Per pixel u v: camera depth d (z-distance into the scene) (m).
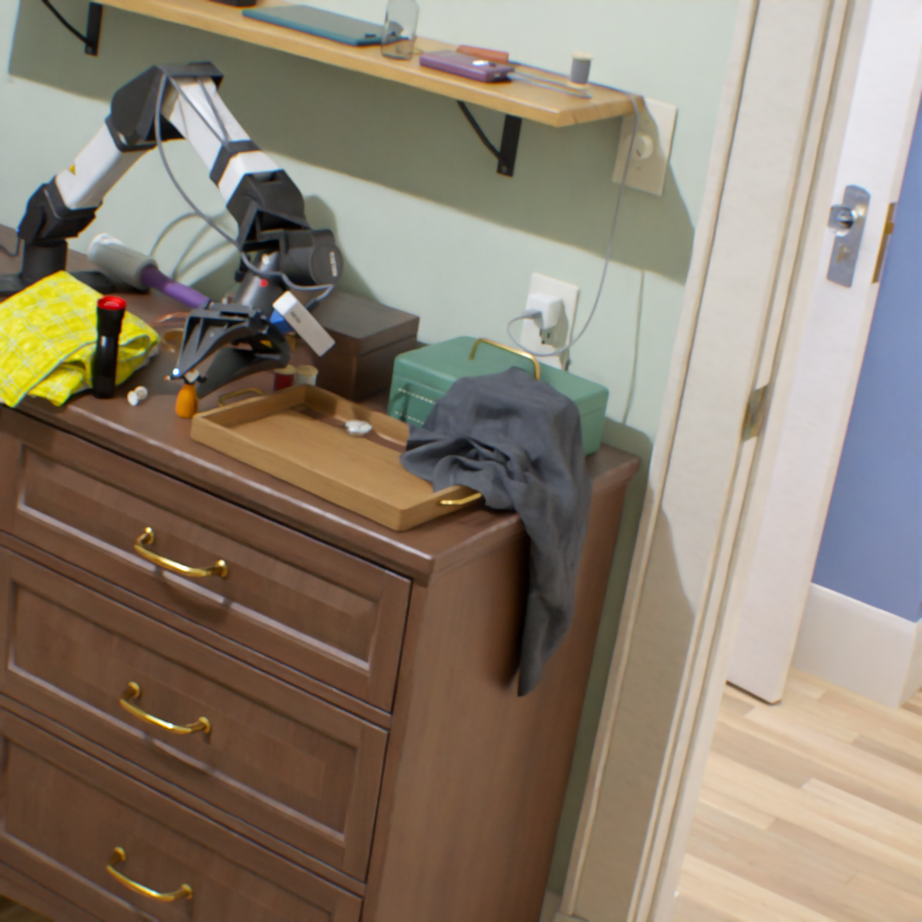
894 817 3.575
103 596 2.531
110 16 2.908
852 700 3.975
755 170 2.398
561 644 2.597
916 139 3.647
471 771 2.502
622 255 2.549
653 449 2.570
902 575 3.899
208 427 2.383
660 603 2.635
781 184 2.384
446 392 2.482
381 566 2.275
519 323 2.661
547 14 2.514
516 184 2.607
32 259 2.798
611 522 2.597
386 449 2.455
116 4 2.624
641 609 2.654
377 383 2.644
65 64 2.981
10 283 2.808
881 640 3.946
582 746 2.786
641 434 2.604
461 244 2.678
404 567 2.241
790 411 3.719
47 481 2.531
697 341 2.504
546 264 2.615
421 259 2.720
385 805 2.361
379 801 2.370
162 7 2.582
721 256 2.454
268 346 2.457
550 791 2.735
